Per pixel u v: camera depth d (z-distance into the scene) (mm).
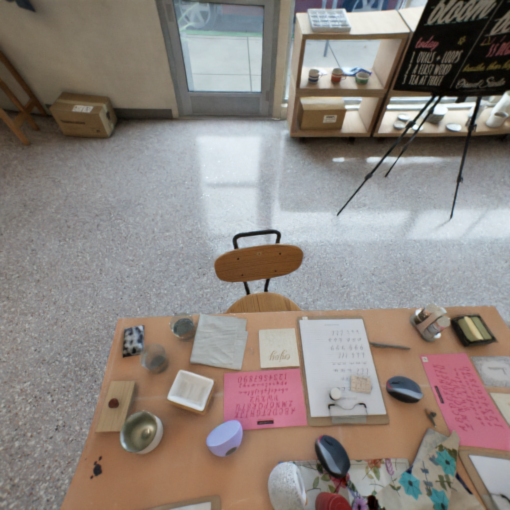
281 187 2642
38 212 2356
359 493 832
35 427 1555
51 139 2884
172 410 923
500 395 994
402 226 2430
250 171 2748
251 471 845
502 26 1604
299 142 3035
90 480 832
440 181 2771
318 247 2271
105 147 2857
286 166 2811
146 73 2829
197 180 2647
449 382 1005
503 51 1664
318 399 952
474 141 3154
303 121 2842
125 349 1000
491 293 2102
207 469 844
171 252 2189
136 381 966
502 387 1010
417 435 915
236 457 862
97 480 831
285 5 2496
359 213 2495
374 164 2877
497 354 1071
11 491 1449
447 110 3301
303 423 916
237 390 961
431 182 2758
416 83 1721
